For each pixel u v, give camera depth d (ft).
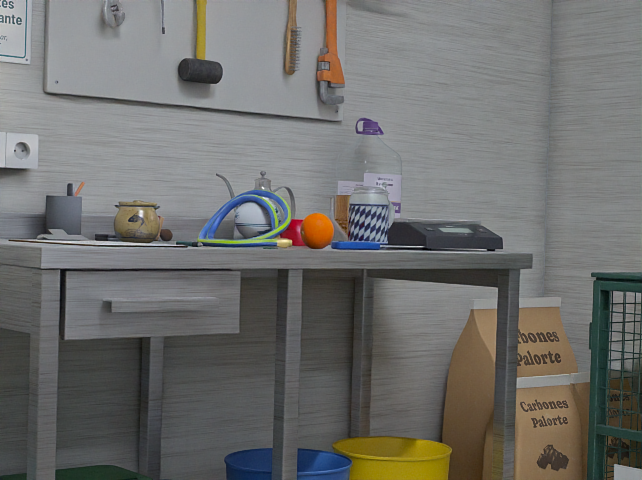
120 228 8.813
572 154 12.947
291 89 10.905
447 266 9.388
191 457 10.423
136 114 9.986
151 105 10.073
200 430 10.472
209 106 10.361
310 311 11.195
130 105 9.949
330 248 9.219
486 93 12.565
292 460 8.598
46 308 7.375
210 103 10.366
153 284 7.829
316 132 11.175
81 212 9.327
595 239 12.702
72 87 9.552
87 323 7.541
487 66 12.562
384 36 11.661
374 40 11.583
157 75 10.031
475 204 12.513
